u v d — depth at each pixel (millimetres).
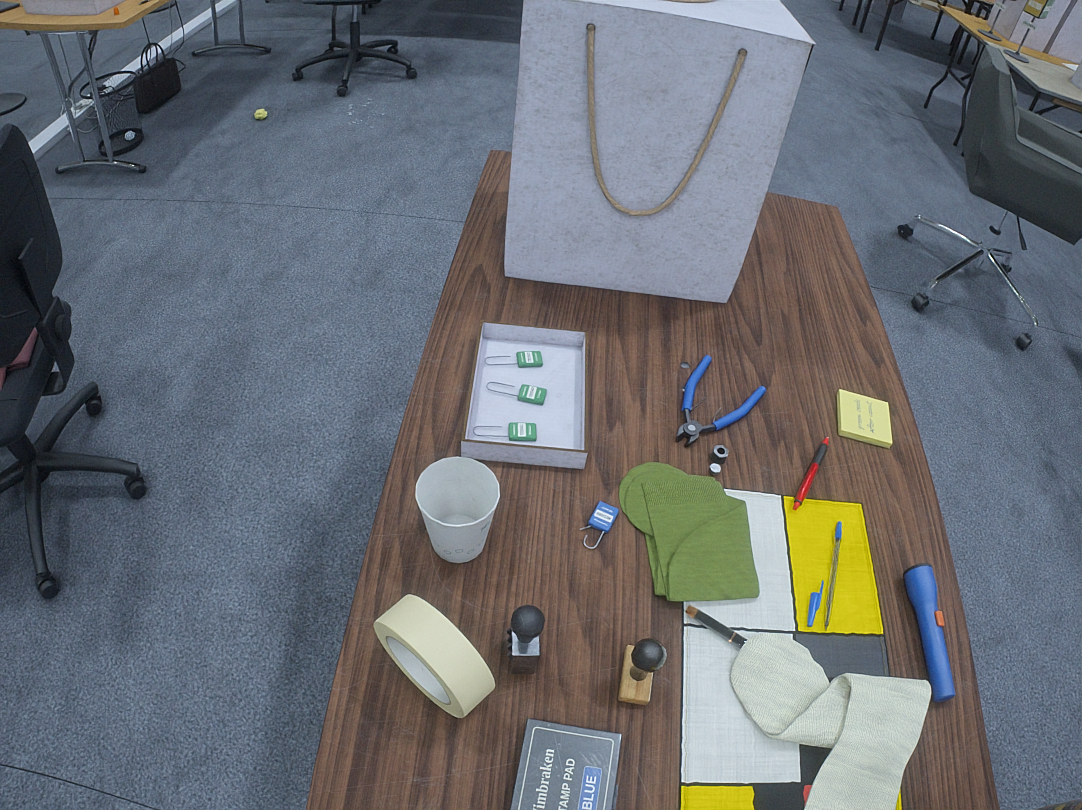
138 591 1377
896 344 2228
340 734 573
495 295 992
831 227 1230
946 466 1880
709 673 650
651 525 752
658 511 765
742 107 798
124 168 2554
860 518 792
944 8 3446
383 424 1784
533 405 857
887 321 2307
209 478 1609
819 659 666
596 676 641
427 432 817
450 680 528
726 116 810
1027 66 2827
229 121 2854
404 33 3716
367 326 2018
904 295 2431
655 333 973
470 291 993
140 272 2100
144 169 2517
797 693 627
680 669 652
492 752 581
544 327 913
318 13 3970
